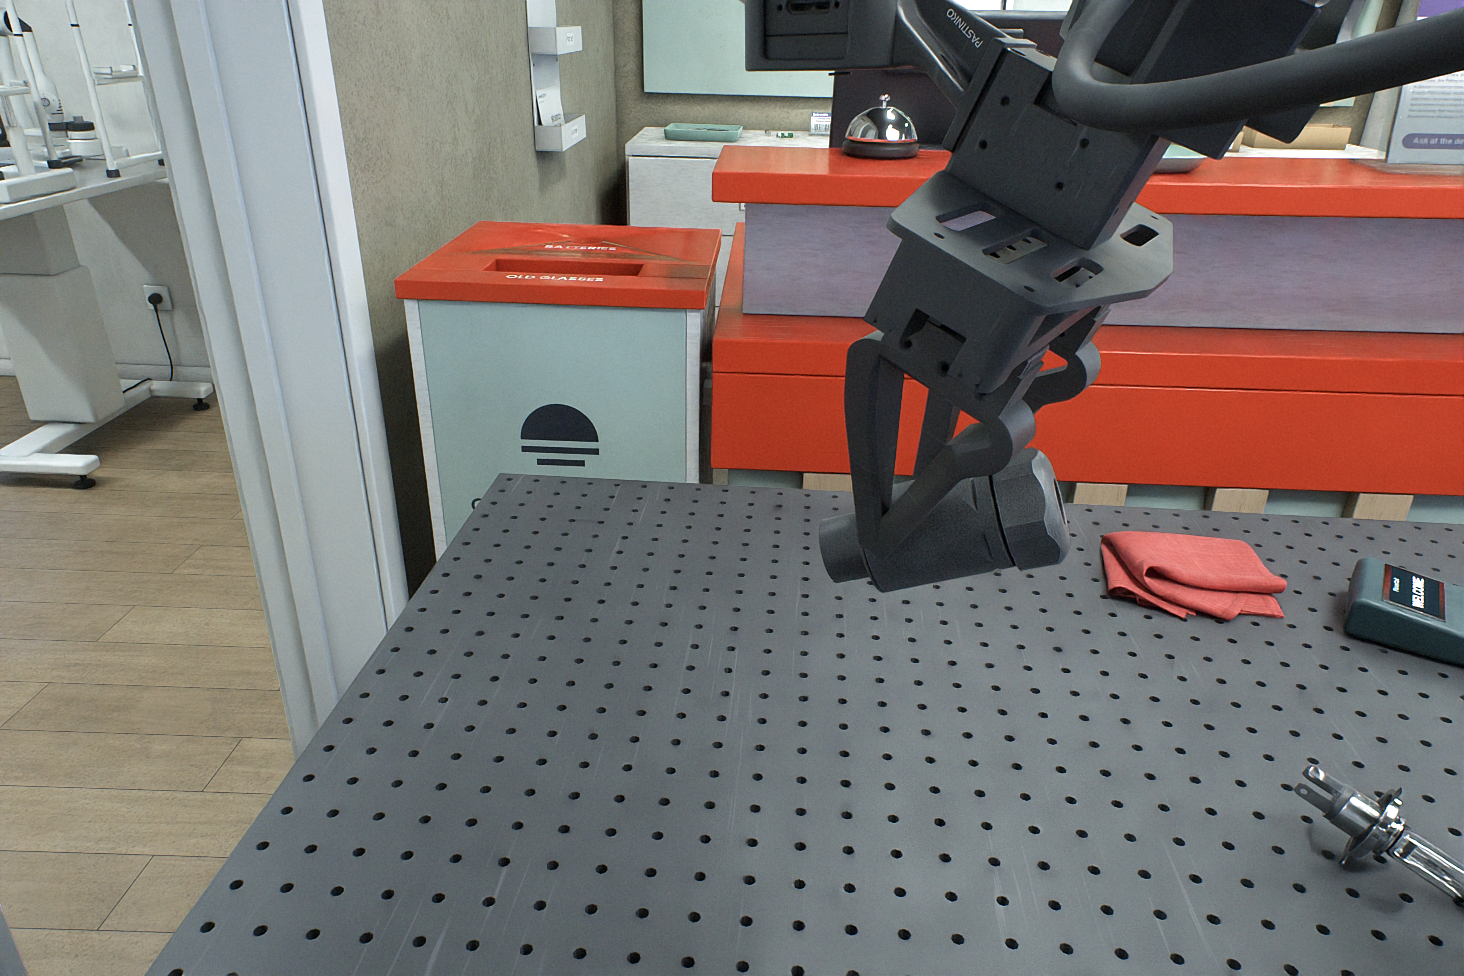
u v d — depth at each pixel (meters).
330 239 1.101
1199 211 0.979
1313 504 1.187
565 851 0.520
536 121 2.037
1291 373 1.097
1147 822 0.549
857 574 0.341
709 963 0.461
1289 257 1.146
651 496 0.902
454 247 1.259
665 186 2.707
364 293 1.177
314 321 1.136
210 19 1.005
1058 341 0.320
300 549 1.254
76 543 2.477
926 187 0.260
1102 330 1.166
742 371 1.121
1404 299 1.162
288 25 1.007
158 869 1.563
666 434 1.179
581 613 0.724
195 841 1.615
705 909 0.489
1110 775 0.585
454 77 1.523
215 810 1.676
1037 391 0.327
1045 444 1.144
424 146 1.402
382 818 0.545
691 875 0.507
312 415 1.187
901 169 1.020
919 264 0.229
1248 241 1.140
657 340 1.129
